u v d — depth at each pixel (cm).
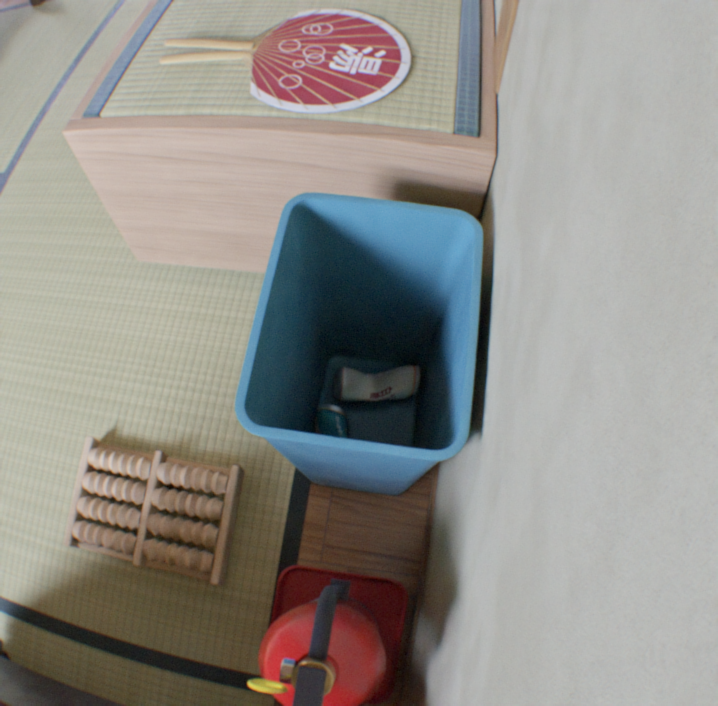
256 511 88.5
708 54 13.7
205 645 80.6
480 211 73.4
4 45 138.4
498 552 37.7
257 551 86.2
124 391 95.6
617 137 23.1
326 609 45.7
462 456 63.9
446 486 74.4
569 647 20.6
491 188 66.9
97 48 132.0
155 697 77.0
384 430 92.6
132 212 83.9
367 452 55.1
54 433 92.8
